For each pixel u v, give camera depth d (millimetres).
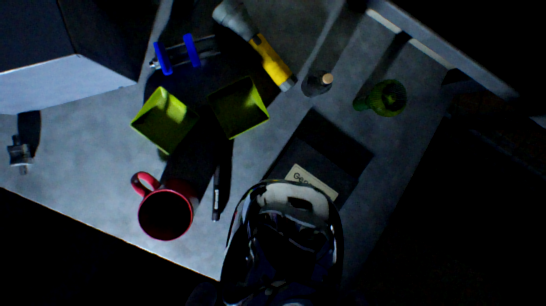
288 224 173
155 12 484
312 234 174
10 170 472
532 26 133
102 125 487
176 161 511
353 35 539
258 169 534
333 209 197
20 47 279
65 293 1072
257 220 176
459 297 1651
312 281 166
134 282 1363
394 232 1547
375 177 571
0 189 1007
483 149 1244
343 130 552
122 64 432
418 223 1095
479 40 129
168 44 492
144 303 1379
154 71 492
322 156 534
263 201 183
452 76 554
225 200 530
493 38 130
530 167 1198
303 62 529
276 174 524
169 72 469
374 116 559
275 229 171
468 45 129
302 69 530
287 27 519
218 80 509
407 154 577
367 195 572
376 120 561
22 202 1022
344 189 546
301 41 525
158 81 495
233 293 173
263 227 172
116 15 475
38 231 1038
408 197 1113
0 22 274
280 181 200
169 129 499
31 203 1027
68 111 477
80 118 481
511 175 1278
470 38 129
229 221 535
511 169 1275
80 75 363
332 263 175
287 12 517
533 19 133
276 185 194
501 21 130
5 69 279
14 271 948
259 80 520
